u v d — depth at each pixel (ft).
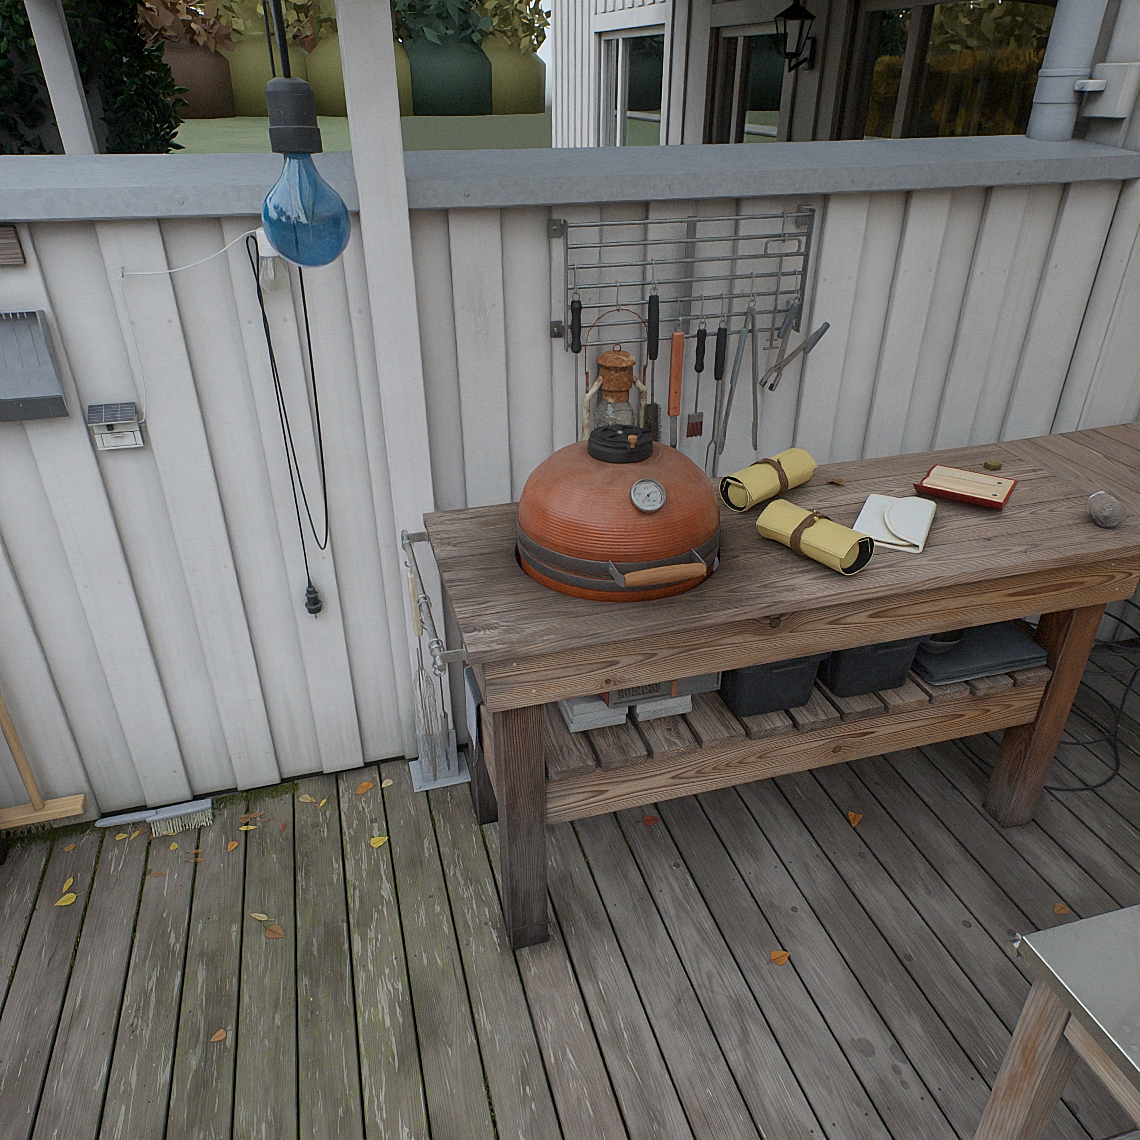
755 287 7.305
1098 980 3.549
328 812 8.063
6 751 7.461
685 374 7.579
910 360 8.075
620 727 6.415
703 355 7.201
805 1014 6.342
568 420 7.394
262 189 5.835
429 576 7.360
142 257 5.957
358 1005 6.405
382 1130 5.660
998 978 6.604
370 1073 5.976
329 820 7.977
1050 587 6.411
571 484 5.622
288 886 7.335
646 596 5.658
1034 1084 3.891
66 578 6.909
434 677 7.859
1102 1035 3.381
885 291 7.748
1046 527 6.548
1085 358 8.444
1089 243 8.024
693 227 6.785
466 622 5.413
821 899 7.216
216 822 7.962
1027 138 8.138
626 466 5.674
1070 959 3.630
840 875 7.458
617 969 6.652
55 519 6.605
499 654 5.196
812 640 5.995
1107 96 7.712
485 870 7.474
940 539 6.381
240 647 7.533
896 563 6.068
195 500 6.829
